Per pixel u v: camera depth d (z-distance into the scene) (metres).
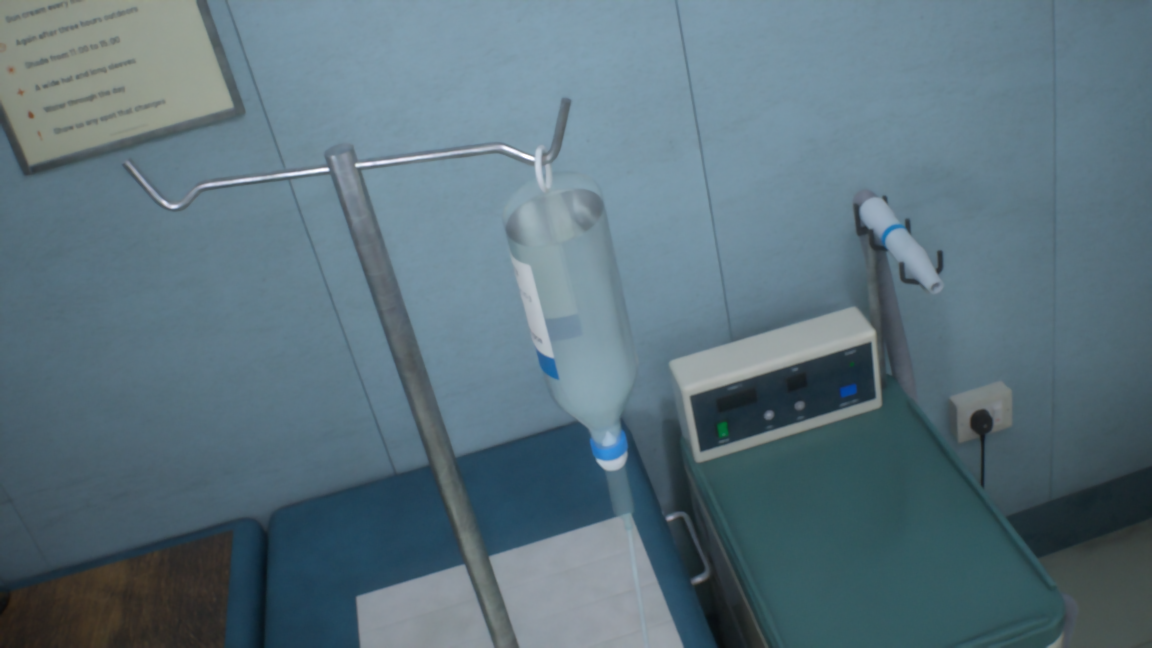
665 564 1.614
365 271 0.738
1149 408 2.252
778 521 1.647
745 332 1.956
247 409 1.824
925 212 1.921
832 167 1.844
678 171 1.790
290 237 1.705
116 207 1.627
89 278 1.667
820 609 1.494
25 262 1.635
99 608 1.751
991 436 2.190
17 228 1.609
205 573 1.777
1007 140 1.890
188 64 1.551
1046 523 2.327
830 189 1.862
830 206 1.876
